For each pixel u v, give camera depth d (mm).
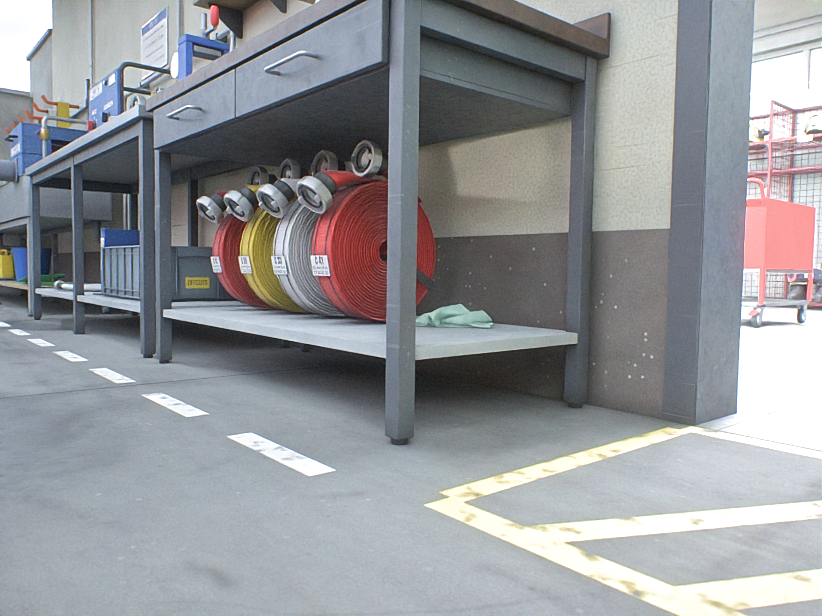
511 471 1049
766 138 6606
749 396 1724
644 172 1459
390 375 1193
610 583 674
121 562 705
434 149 1989
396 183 1165
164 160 2100
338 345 1340
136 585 655
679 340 1400
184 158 3020
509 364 1778
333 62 1279
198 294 2629
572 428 1343
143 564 702
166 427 1299
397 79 1155
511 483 987
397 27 1152
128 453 1115
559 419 1424
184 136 1874
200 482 972
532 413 1480
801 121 6354
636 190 1475
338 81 1290
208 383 1794
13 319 3732
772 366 2295
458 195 1915
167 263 2125
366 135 1781
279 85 1444
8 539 759
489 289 1827
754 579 686
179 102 1897
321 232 1608
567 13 1605
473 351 1302
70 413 1406
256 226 1893
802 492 967
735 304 1477
